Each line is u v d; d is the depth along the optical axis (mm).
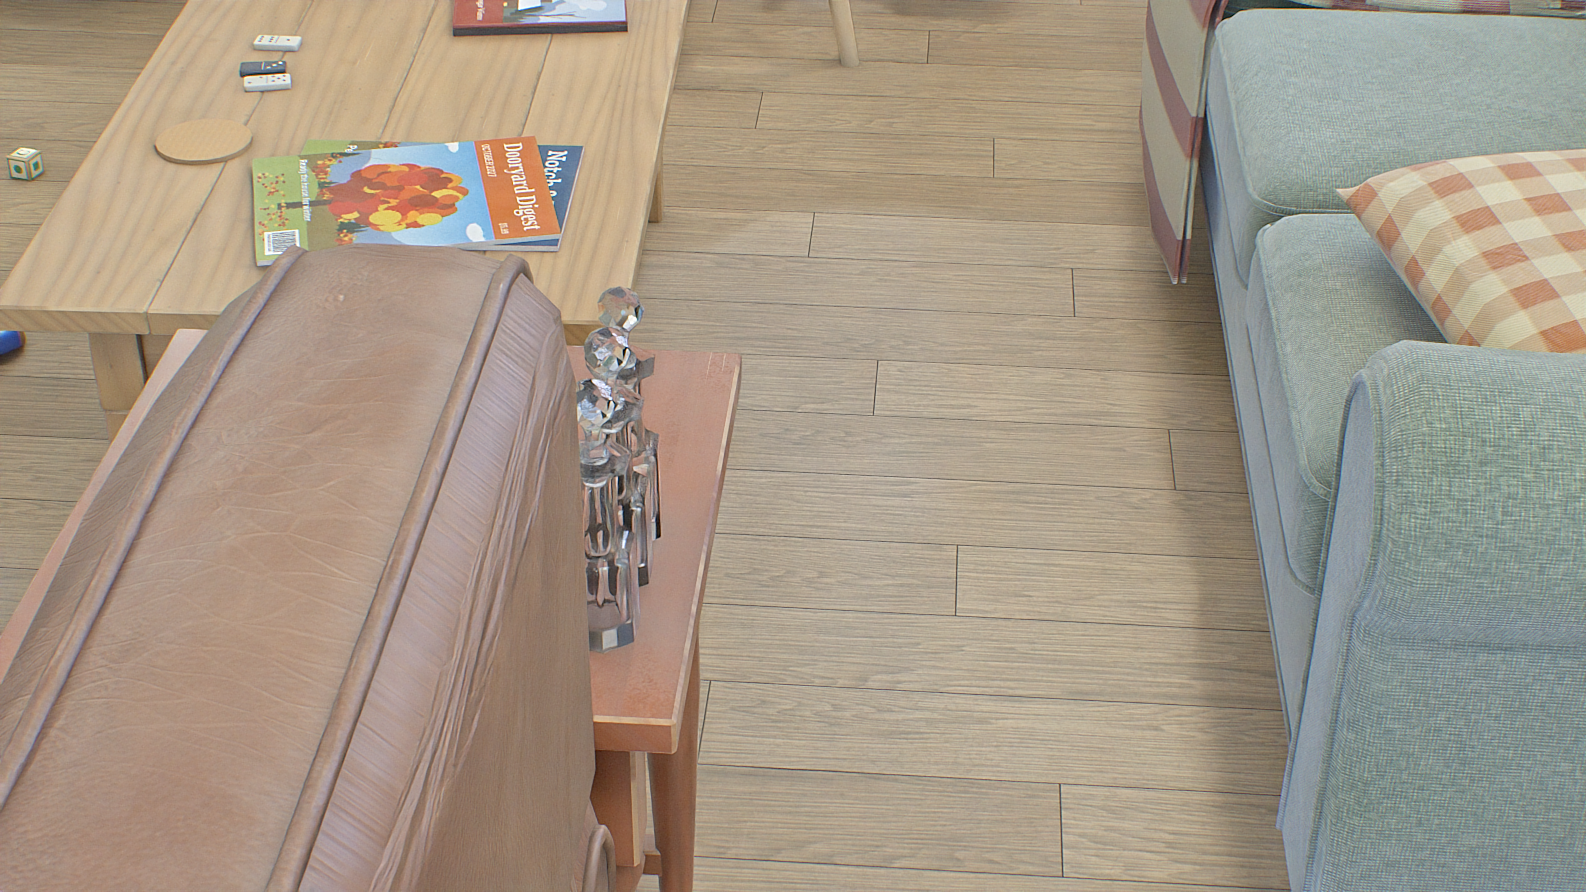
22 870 619
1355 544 1677
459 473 796
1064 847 2122
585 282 2107
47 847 625
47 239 2166
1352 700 1719
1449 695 1700
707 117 3394
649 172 2291
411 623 728
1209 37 2677
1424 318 2029
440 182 2247
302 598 717
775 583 2452
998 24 3686
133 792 642
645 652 1420
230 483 769
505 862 810
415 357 838
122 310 2061
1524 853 1774
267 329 858
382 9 2622
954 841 2127
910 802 2171
